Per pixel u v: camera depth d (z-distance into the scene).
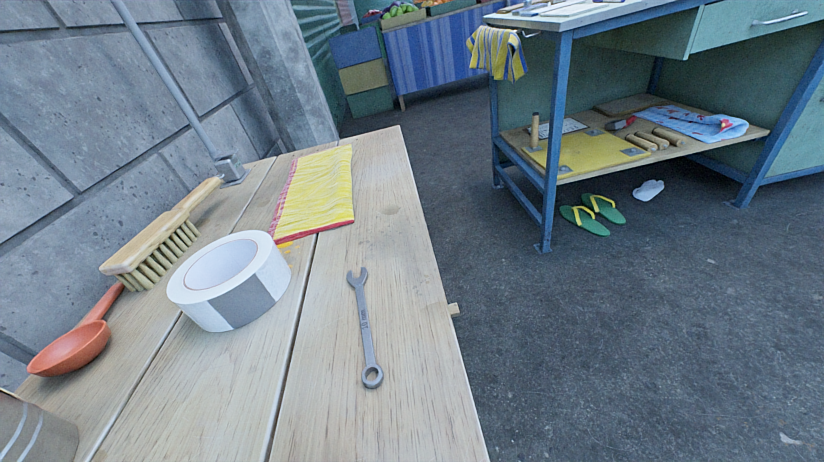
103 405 0.279
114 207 0.498
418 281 0.314
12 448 0.212
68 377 0.315
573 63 1.394
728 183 1.331
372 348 0.259
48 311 0.384
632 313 0.967
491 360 0.947
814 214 1.111
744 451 0.671
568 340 0.944
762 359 0.797
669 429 0.726
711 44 0.831
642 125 1.261
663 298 0.984
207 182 0.543
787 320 0.856
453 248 1.387
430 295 0.296
